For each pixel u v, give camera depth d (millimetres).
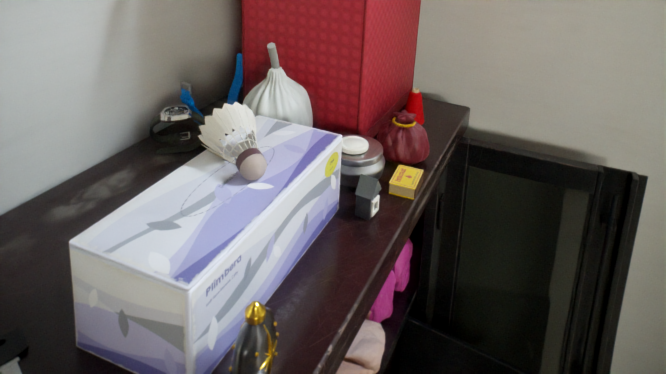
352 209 655
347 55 757
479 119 1074
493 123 1064
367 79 776
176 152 765
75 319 443
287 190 511
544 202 1057
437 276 1028
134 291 406
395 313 987
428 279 1027
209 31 933
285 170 544
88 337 441
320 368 442
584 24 955
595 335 966
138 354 420
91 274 422
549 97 1008
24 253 555
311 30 774
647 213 983
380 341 829
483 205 1112
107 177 699
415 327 1003
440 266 1020
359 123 778
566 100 997
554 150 1027
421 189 708
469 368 961
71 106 696
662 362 1034
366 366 801
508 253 1113
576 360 990
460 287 1177
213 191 502
